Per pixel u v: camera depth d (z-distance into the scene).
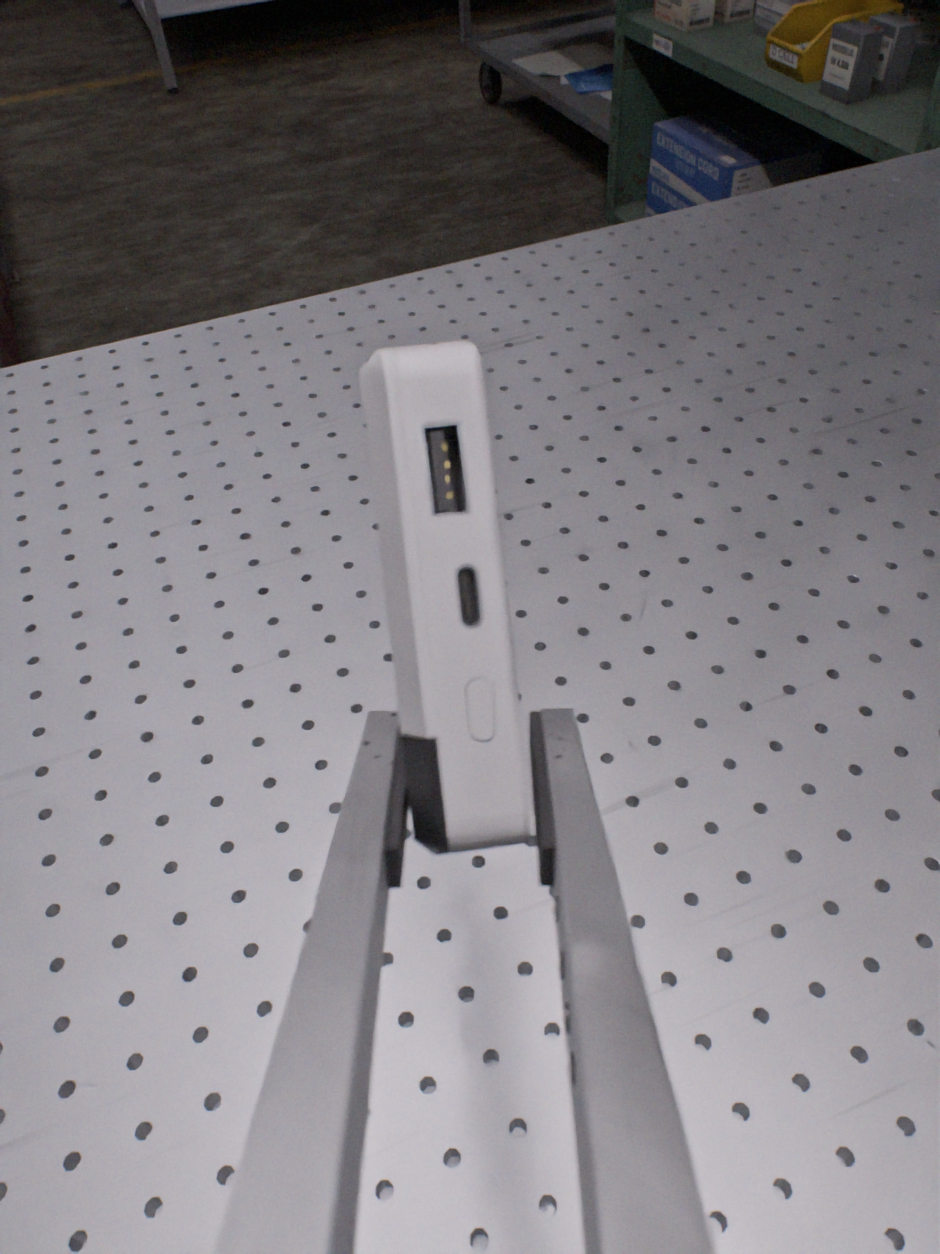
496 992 0.356
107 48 3.609
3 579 0.529
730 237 0.771
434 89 3.115
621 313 0.697
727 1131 0.319
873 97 1.515
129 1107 0.334
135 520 0.559
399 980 0.361
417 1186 0.313
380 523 0.132
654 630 0.478
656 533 0.531
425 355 0.128
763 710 0.440
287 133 2.907
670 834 0.398
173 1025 0.353
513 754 0.128
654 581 0.502
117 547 0.543
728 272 0.731
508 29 2.909
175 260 2.346
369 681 0.464
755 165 1.841
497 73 2.896
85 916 0.386
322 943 0.110
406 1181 0.314
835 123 1.469
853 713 0.436
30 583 0.526
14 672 0.480
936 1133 0.316
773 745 0.431
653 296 0.711
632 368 0.645
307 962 0.108
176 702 0.461
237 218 2.498
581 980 0.105
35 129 3.039
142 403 0.646
